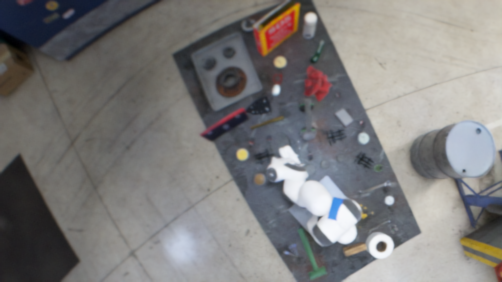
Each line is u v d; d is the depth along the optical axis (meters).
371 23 2.060
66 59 0.949
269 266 2.416
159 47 1.364
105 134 1.388
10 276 1.146
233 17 1.554
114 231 1.664
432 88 2.518
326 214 1.059
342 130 1.559
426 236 3.004
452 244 3.167
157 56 1.387
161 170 1.742
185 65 1.049
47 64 0.883
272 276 2.454
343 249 1.788
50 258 1.364
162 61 1.426
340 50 2.055
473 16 2.391
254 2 1.573
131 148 1.551
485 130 2.133
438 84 2.527
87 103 1.208
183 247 2.015
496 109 2.874
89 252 1.577
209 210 2.039
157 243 1.892
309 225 1.337
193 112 1.718
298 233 1.669
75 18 0.742
